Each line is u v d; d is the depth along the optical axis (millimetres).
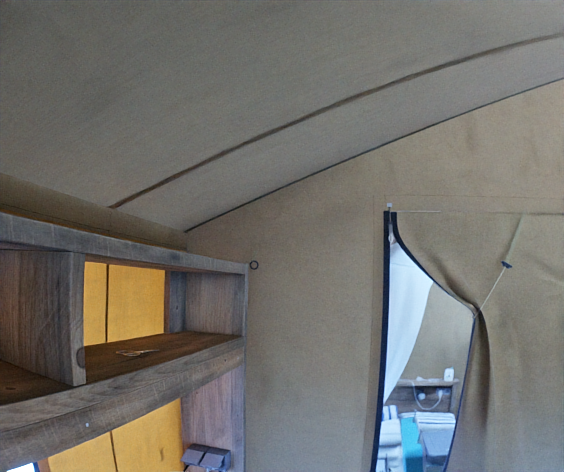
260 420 1289
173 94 631
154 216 1173
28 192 684
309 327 1304
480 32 702
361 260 1293
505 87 1107
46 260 478
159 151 798
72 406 430
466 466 1062
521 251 1168
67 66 449
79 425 440
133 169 829
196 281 1221
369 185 1316
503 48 810
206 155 904
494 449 1020
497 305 1188
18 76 412
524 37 766
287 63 658
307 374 1285
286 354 1305
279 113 827
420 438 1998
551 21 687
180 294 1182
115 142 699
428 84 921
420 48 721
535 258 1150
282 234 1355
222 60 590
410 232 1273
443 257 1232
